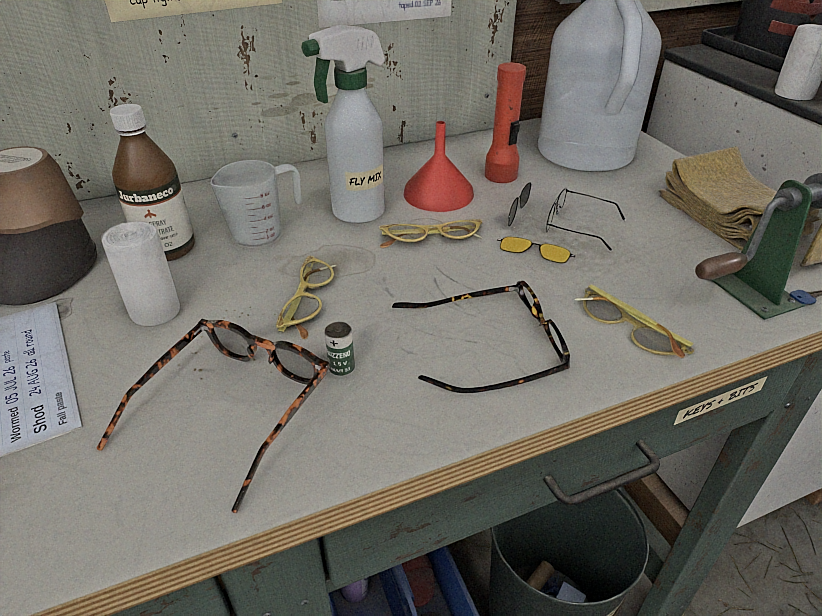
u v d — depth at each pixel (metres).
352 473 0.506
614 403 0.567
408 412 0.557
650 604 1.191
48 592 0.428
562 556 1.337
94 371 0.596
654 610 1.184
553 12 0.989
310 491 0.492
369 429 0.542
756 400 0.743
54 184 0.674
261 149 0.908
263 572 0.553
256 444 0.528
